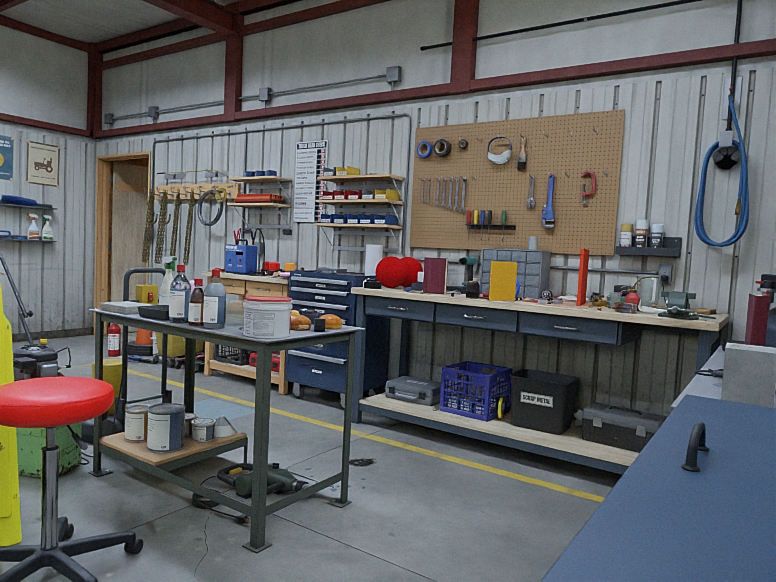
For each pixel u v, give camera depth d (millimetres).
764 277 2741
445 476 3000
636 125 3389
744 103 3085
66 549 1956
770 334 2640
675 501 616
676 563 488
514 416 3401
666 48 3301
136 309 2678
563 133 3604
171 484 2730
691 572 474
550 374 3529
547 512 2634
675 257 3294
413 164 4252
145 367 5197
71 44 6323
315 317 2613
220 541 2231
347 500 2640
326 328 2492
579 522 2550
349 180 4490
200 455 2739
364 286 3755
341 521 2446
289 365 4359
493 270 3255
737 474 707
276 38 5008
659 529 549
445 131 4068
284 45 4956
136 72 6163
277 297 2323
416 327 4276
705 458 760
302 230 4884
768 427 926
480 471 3095
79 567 1839
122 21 5742
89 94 6492
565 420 3301
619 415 3091
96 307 6715
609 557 492
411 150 4258
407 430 3744
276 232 5055
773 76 3012
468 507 2644
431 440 3568
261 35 5108
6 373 2171
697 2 3201
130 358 5406
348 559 2148
